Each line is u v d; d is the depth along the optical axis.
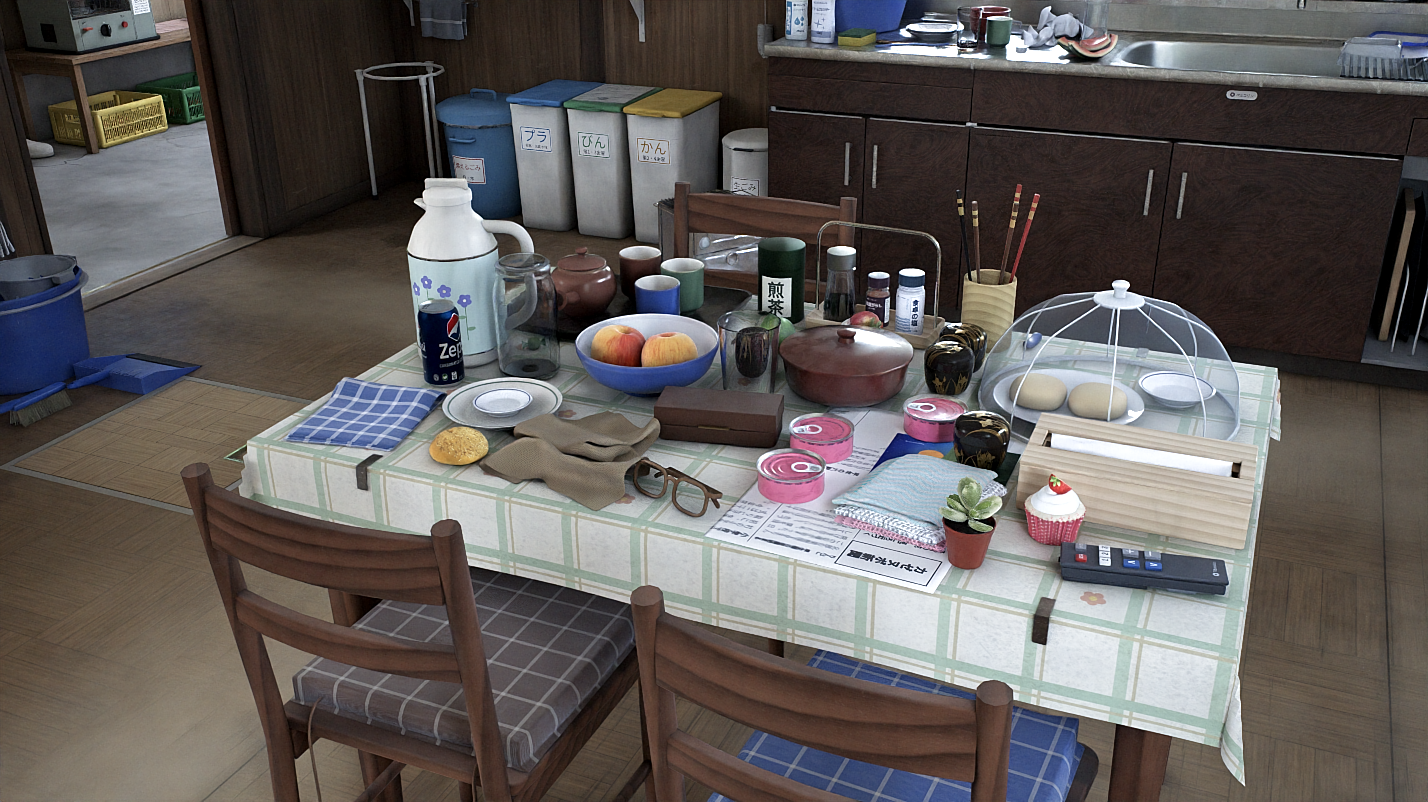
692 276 2.155
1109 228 3.775
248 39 4.811
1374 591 2.762
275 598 2.781
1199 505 1.507
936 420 1.745
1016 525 1.565
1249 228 3.622
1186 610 1.400
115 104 6.752
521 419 1.827
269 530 1.444
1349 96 3.399
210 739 2.369
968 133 3.833
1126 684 1.382
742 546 1.528
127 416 3.612
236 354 4.005
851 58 3.856
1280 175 3.538
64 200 5.556
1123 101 3.625
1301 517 3.042
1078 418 1.677
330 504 1.771
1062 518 1.501
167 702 2.468
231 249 4.925
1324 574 2.822
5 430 3.540
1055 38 3.985
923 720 1.134
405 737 1.665
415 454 1.752
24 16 6.215
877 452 1.741
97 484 3.256
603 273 2.172
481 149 5.123
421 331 1.916
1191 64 3.965
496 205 5.238
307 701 1.726
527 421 1.783
